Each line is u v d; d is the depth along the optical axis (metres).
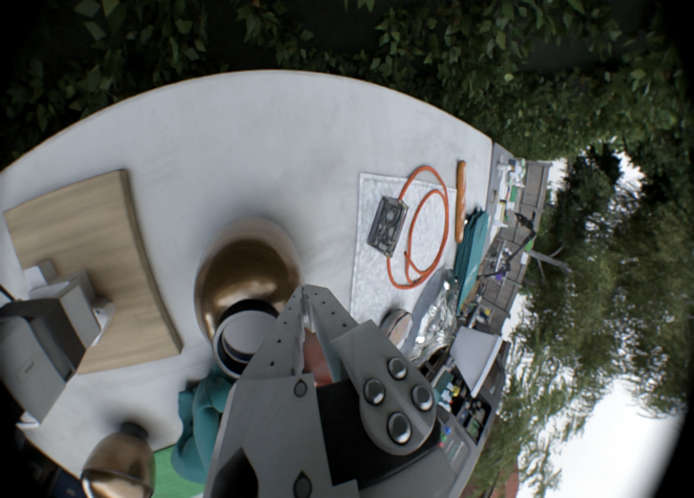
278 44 0.325
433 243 0.392
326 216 0.209
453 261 0.547
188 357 0.140
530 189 3.852
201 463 0.095
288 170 0.169
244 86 0.122
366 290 0.282
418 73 0.639
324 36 0.400
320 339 0.080
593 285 1.762
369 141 0.217
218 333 0.070
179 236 0.118
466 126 0.389
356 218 0.237
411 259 0.344
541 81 0.329
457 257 0.544
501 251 3.029
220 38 0.280
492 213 0.922
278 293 0.102
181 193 0.112
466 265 0.514
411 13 0.289
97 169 0.055
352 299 0.268
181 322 0.131
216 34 0.262
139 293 0.091
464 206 0.427
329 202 0.207
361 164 0.219
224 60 0.364
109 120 0.054
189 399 0.129
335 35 0.401
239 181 0.143
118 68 0.129
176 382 0.132
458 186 0.404
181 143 0.103
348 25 0.364
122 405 0.081
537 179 3.559
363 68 0.491
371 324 0.055
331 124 0.182
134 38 0.123
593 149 2.638
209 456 0.089
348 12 0.316
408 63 0.487
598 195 2.240
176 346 0.121
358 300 0.277
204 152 0.117
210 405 0.107
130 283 0.084
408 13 0.297
